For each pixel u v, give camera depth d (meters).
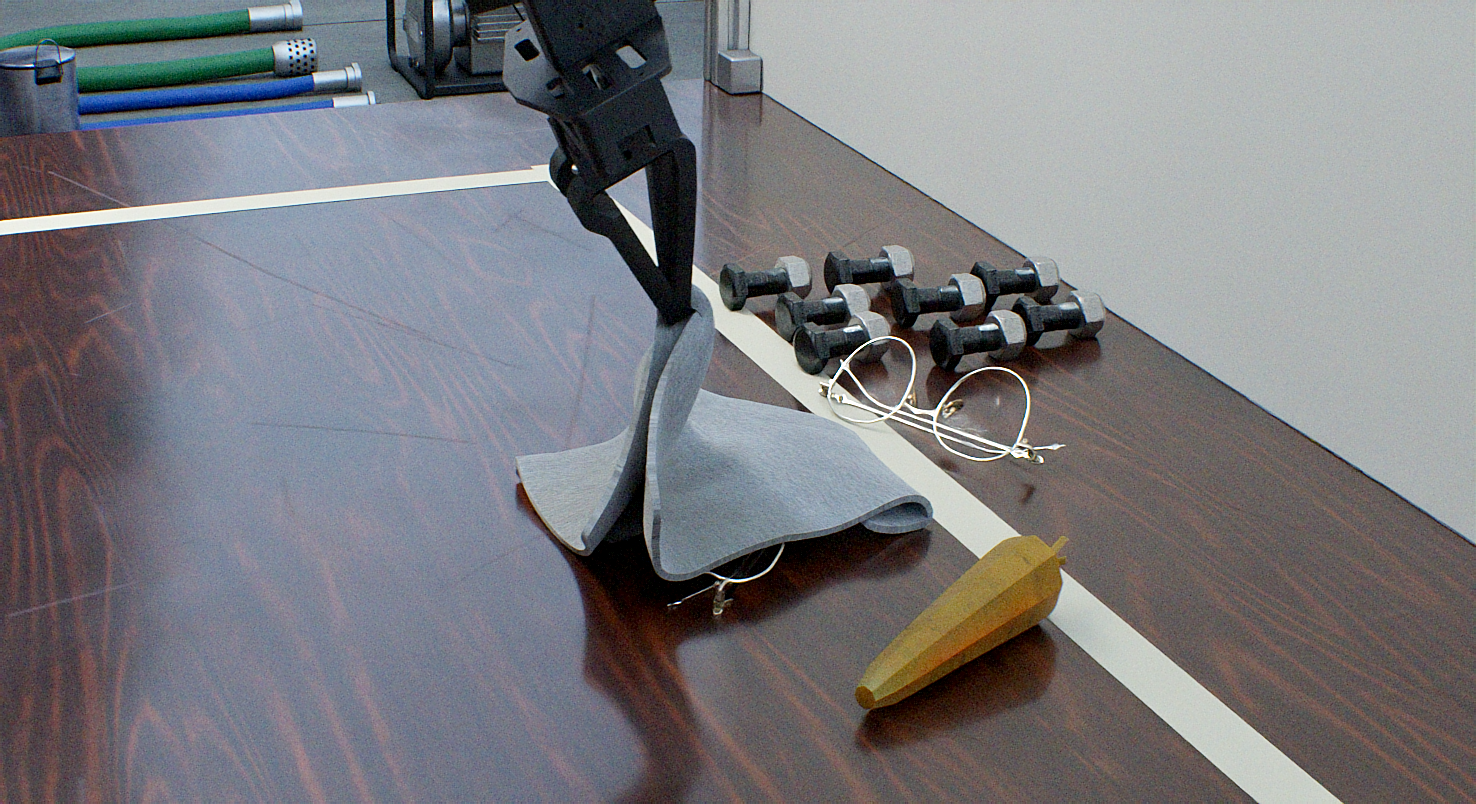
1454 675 0.828
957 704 0.800
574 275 1.253
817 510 0.916
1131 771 0.758
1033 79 1.277
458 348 1.136
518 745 0.764
